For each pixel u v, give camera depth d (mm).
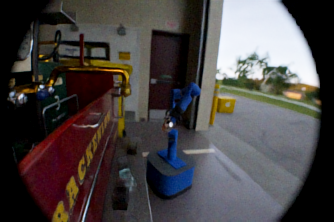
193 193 1442
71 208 290
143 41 3060
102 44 1080
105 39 2879
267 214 1150
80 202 354
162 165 1406
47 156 215
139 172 957
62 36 2660
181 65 3525
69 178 298
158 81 3440
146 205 705
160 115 3747
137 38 3008
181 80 3626
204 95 3018
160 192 1352
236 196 1407
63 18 430
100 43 1040
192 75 3391
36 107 399
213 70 2914
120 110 2302
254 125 3882
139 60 3148
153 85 3500
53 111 723
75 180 333
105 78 1045
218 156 2194
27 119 602
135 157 1126
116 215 628
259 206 1260
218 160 2083
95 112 552
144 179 895
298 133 3413
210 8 2565
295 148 2534
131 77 3206
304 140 2940
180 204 1298
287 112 6306
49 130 682
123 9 2795
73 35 2709
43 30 2521
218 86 3361
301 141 2882
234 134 3134
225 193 1450
